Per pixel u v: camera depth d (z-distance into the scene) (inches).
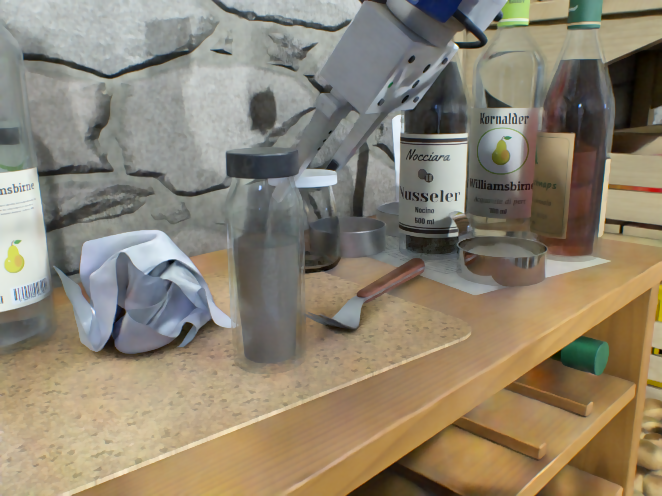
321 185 20.85
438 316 17.23
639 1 26.24
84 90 20.50
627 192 29.67
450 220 22.67
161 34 22.13
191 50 23.11
